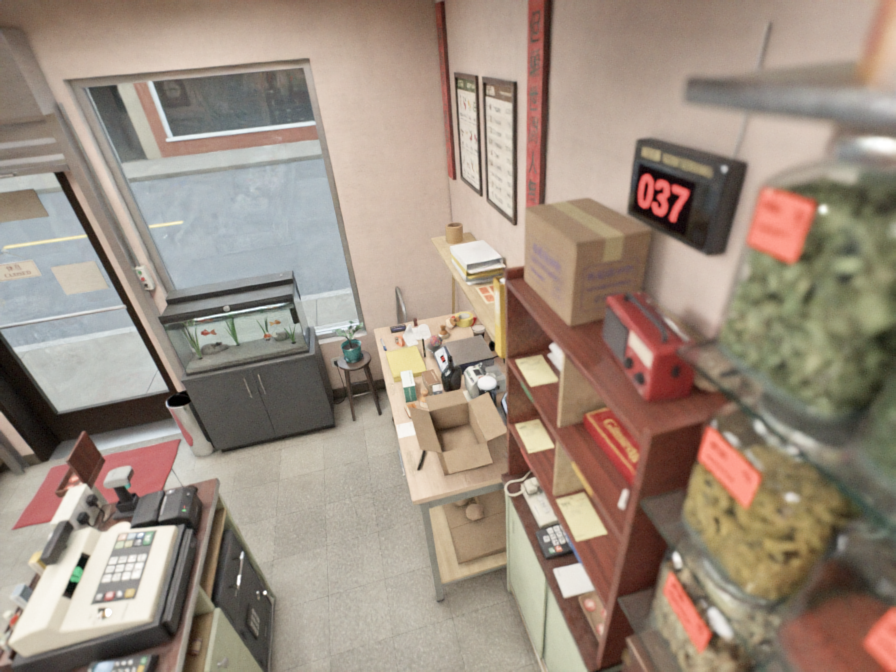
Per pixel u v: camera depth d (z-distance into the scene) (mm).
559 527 1688
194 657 1602
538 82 1542
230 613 1890
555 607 1708
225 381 3086
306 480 3157
